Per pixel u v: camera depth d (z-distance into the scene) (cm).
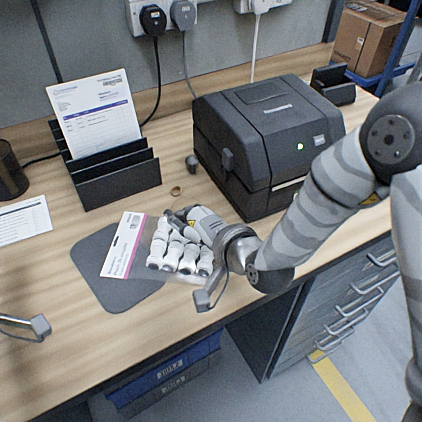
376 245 76.8
